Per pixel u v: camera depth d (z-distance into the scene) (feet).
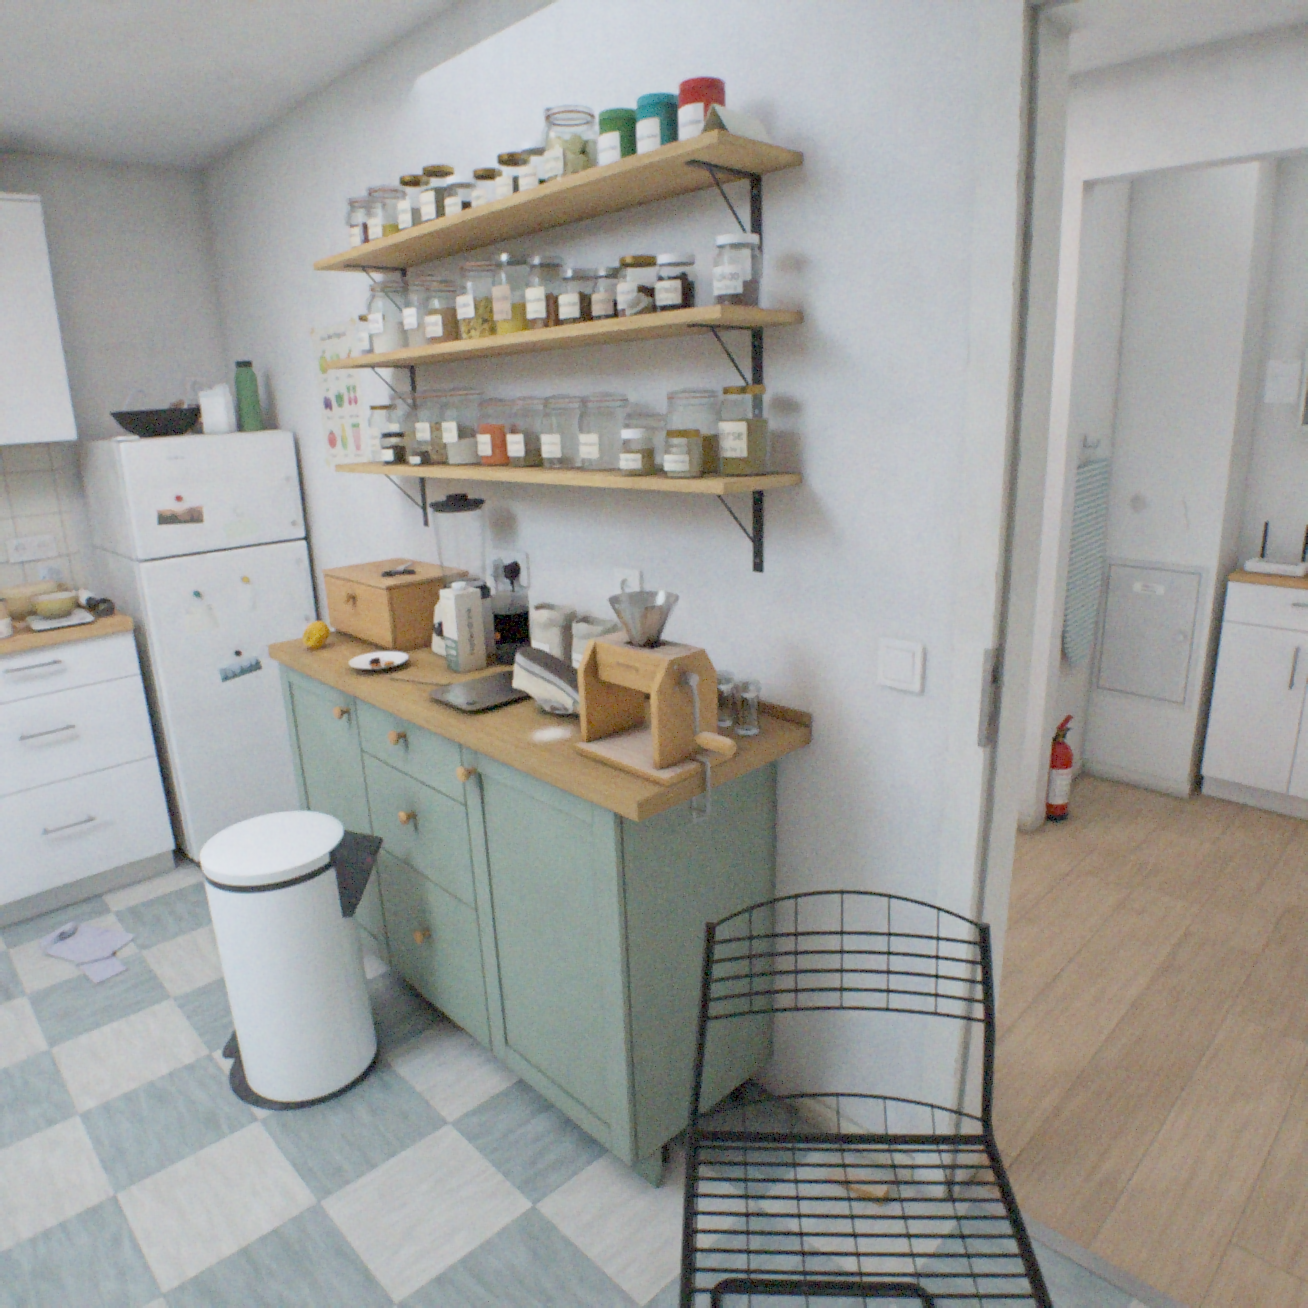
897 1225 5.345
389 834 6.983
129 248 10.110
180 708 9.472
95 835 9.193
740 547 5.615
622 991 5.115
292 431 10.028
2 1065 6.877
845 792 5.422
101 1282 5.042
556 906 5.462
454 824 6.153
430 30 6.749
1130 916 8.462
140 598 9.209
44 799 8.795
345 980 6.498
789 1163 3.992
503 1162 5.941
